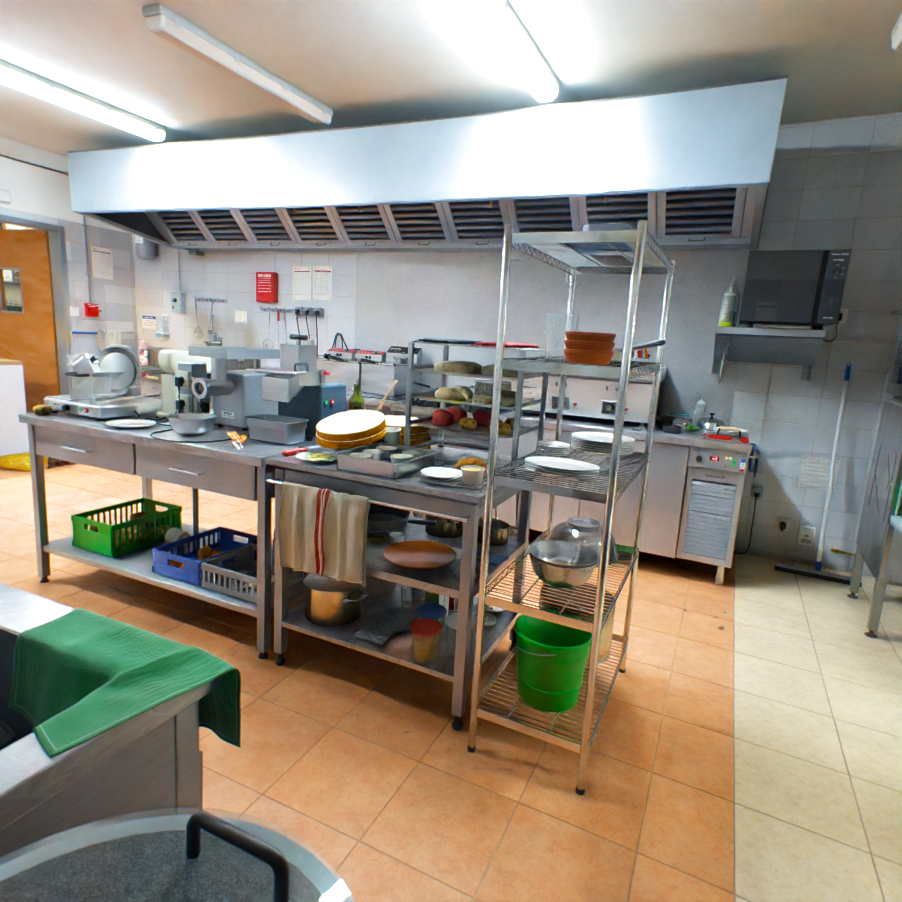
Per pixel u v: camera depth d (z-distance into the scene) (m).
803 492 3.965
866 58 2.893
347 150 3.815
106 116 4.108
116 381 3.103
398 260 4.994
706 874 1.626
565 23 2.677
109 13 2.888
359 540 2.103
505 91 3.426
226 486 2.439
